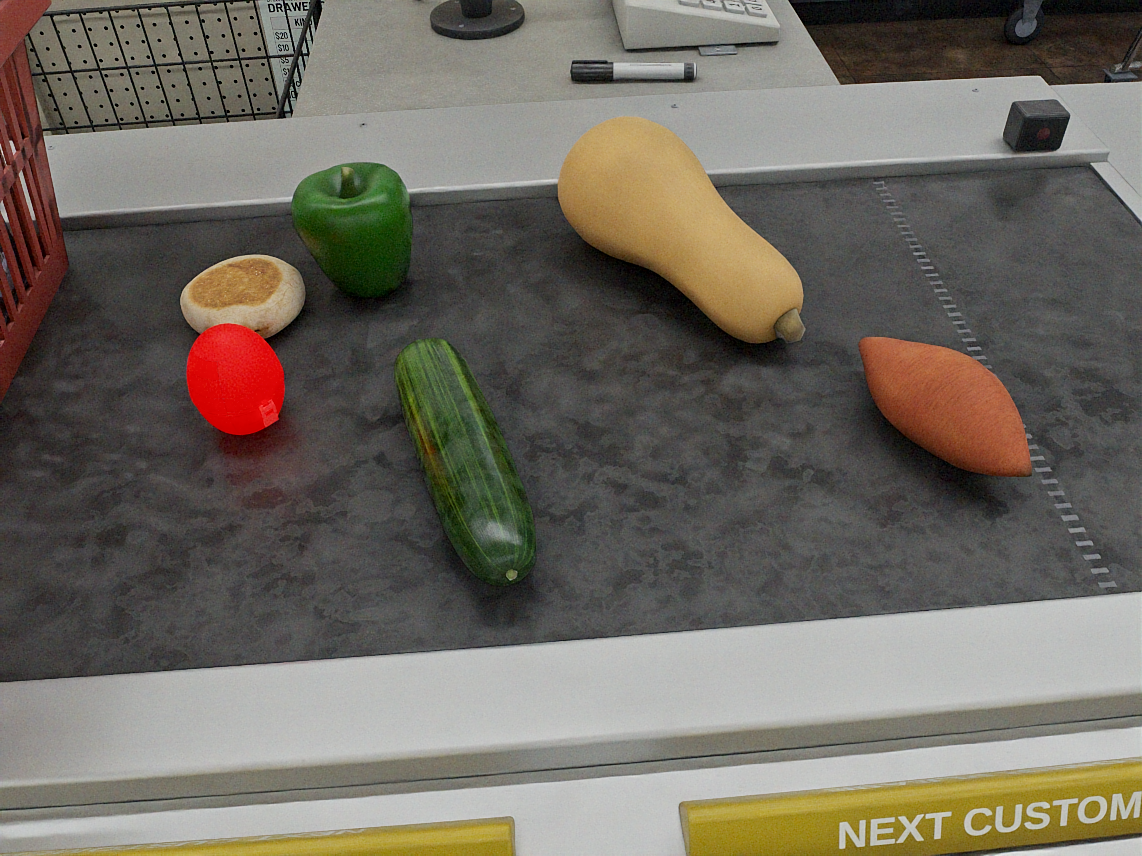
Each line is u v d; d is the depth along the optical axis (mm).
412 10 1179
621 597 558
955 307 738
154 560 585
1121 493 602
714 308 692
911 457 629
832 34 3163
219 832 478
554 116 947
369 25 1150
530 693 502
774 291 672
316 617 553
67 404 687
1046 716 502
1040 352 699
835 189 862
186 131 949
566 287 769
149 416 676
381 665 516
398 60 1077
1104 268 770
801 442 641
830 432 647
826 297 751
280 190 863
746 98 964
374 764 482
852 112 938
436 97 1010
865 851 454
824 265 781
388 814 483
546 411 669
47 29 1516
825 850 453
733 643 520
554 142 910
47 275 766
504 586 565
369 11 1181
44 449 656
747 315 677
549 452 641
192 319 721
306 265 800
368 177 729
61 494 626
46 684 512
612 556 579
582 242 813
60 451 654
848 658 511
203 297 726
